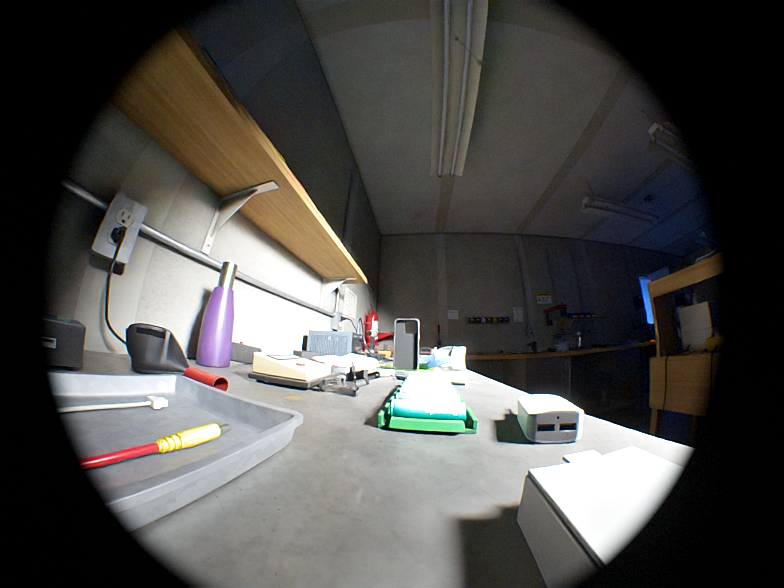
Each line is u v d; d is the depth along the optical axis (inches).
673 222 49.18
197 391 5.10
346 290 58.65
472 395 10.04
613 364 57.23
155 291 11.27
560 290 89.57
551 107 34.05
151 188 9.63
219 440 3.36
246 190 16.64
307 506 2.20
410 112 45.53
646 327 63.31
